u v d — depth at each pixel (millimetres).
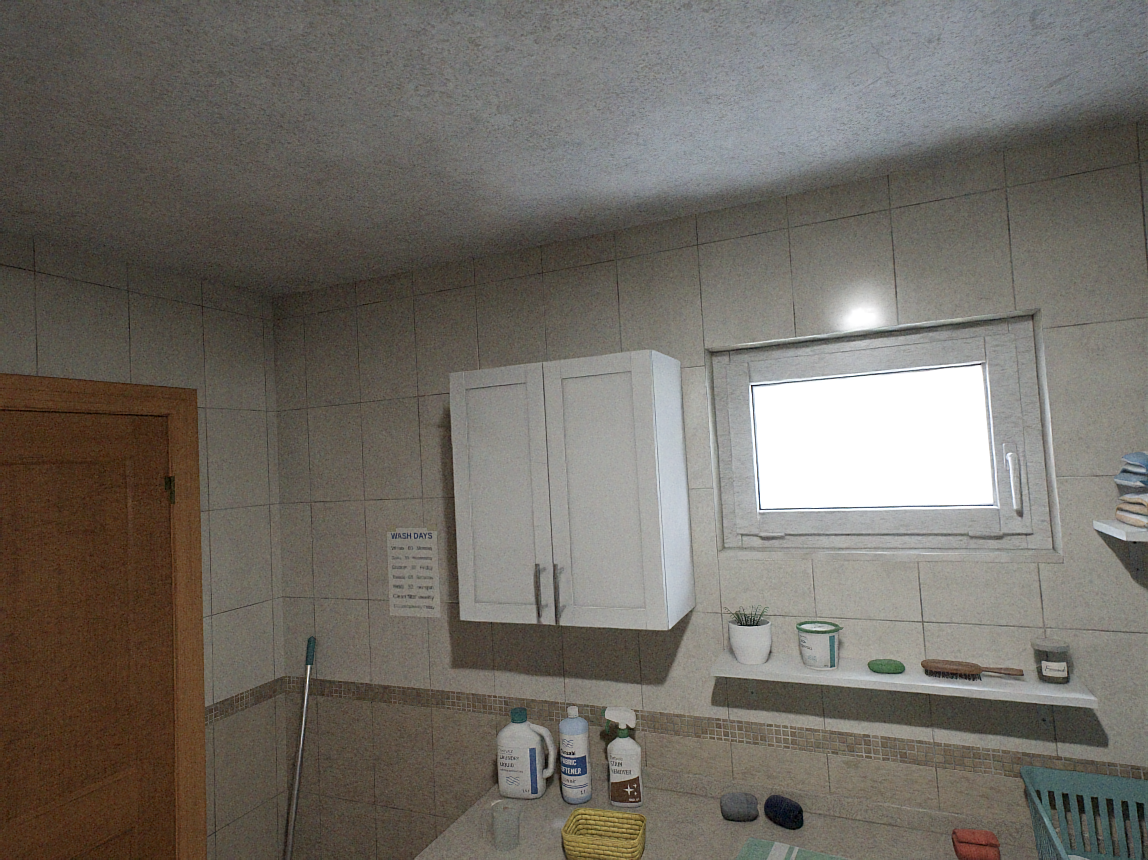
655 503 1689
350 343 2474
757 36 1151
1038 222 1638
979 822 1649
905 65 1268
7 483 1819
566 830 1669
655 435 1704
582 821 1739
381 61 1161
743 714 1889
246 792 2392
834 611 1800
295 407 2574
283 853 2517
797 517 1907
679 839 1706
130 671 2068
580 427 1784
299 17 1043
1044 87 1384
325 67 1171
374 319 2432
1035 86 1378
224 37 1082
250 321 2535
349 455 2466
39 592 1869
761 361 1955
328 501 2501
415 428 2352
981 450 1761
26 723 1825
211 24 1051
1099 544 1579
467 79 1227
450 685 2273
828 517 1875
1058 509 1615
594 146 1512
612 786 1881
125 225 1837
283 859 2516
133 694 2068
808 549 1886
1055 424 1616
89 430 2003
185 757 2191
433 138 1437
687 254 1978
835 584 1800
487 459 1895
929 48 1220
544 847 1704
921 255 1735
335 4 1018
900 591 1739
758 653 1753
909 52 1228
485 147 1489
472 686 2239
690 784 1927
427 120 1362
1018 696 1491
